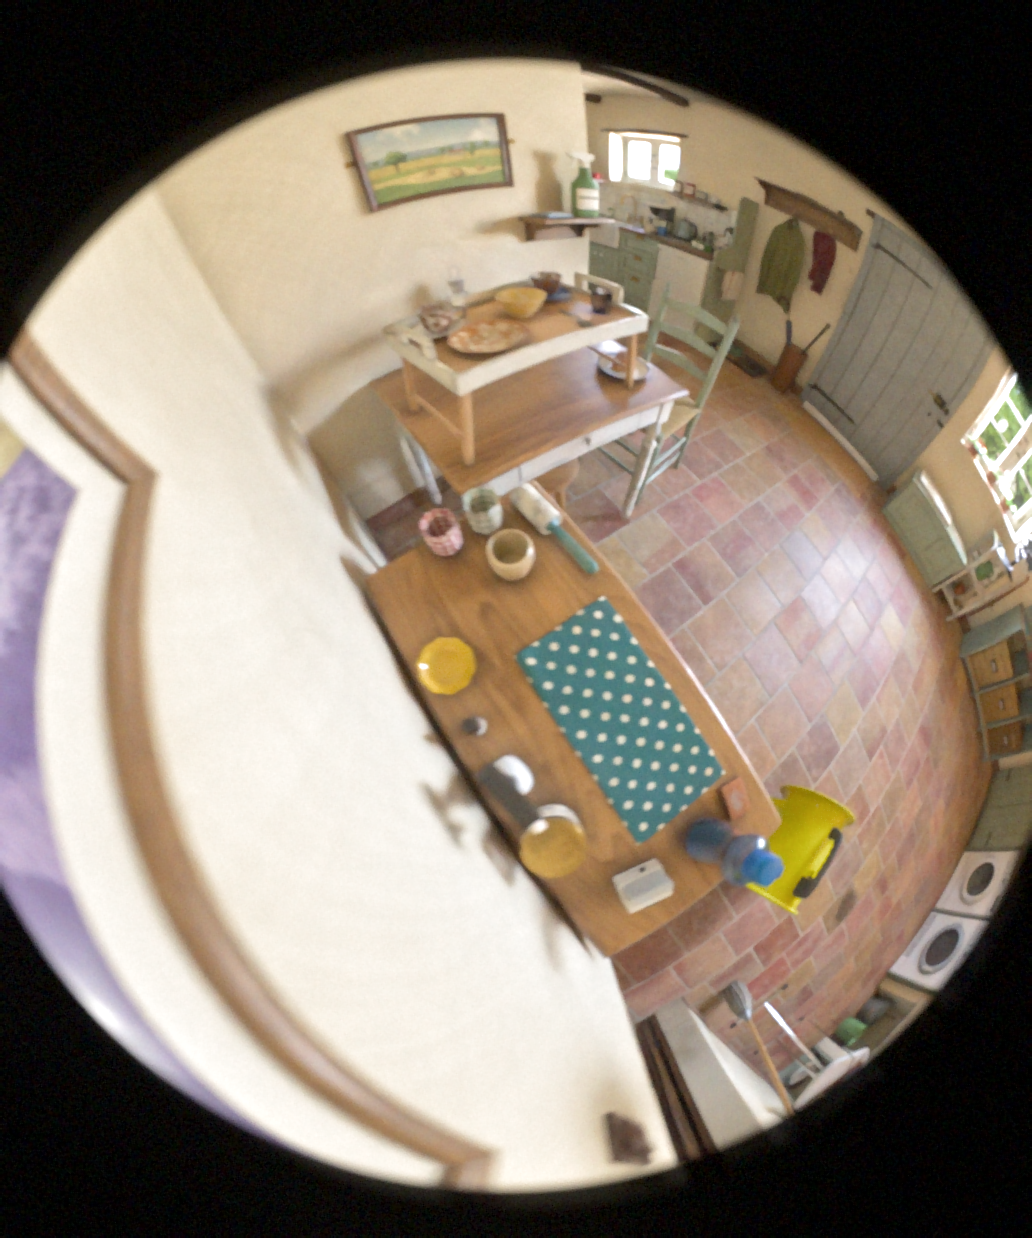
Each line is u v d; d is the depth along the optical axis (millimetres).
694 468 1607
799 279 967
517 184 453
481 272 762
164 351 182
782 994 657
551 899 519
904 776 938
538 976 252
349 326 740
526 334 548
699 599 1390
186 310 241
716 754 523
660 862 476
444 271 710
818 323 1146
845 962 595
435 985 144
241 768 149
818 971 647
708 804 498
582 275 595
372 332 802
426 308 570
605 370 838
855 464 1569
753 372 1905
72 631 65
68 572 67
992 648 633
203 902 63
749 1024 469
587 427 781
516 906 367
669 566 1447
